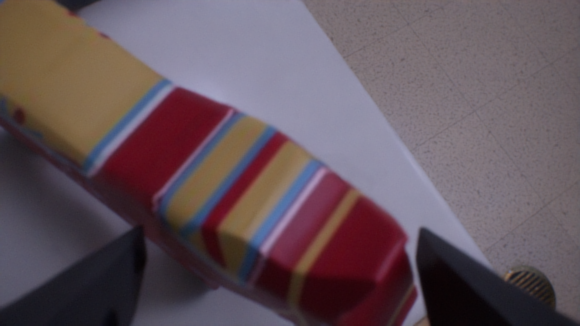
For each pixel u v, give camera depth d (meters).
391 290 0.118
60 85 0.129
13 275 0.199
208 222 0.103
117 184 0.119
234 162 0.110
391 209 0.233
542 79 1.415
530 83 1.404
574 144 1.363
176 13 0.247
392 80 1.336
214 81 0.239
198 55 0.242
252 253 0.100
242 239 0.100
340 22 1.368
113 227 0.211
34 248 0.203
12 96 0.128
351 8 1.388
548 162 1.332
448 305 0.106
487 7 1.465
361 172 0.236
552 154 1.342
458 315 0.101
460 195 1.261
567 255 1.256
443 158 1.287
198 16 0.249
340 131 0.241
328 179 0.106
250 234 0.100
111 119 0.128
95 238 0.208
